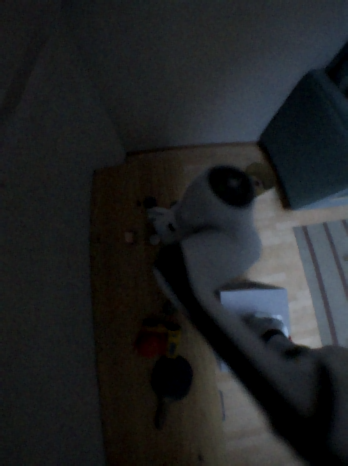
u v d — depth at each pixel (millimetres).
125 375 401
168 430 357
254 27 496
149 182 565
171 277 145
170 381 385
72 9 401
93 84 637
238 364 83
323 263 957
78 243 448
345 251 974
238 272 173
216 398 378
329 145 625
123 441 350
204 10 445
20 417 185
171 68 629
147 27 476
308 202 809
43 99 326
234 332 98
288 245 1006
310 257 972
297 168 841
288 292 923
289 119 820
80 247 456
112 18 439
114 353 418
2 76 153
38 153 310
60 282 342
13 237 238
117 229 521
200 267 149
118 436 353
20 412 187
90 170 573
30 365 223
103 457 336
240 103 845
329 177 655
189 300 127
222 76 682
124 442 349
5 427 164
